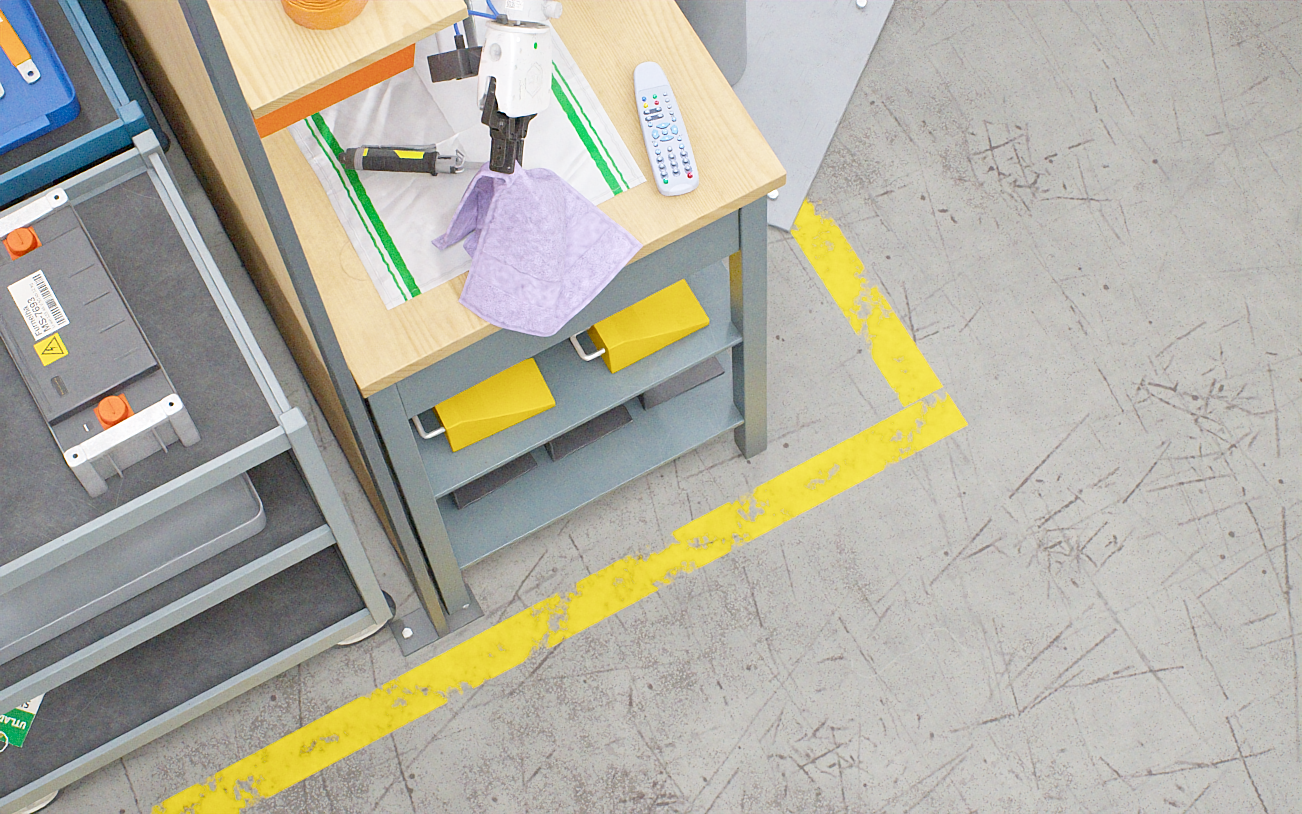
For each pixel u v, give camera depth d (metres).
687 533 3.808
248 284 4.024
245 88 2.380
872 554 3.780
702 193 3.035
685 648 3.732
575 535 3.816
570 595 3.775
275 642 3.592
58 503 2.945
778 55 4.144
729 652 3.726
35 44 3.213
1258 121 4.064
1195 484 3.804
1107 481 3.812
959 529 3.791
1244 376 3.875
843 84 4.115
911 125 4.091
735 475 3.845
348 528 3.254
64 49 3.212
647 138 3.046
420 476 3.267
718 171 3.047
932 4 4.187
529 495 3.675
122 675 3.582
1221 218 3.992
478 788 3.656
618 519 3.824
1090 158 4.049
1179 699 3.663
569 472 3.687
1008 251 3.985
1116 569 3.752
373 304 2.992
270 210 2.462
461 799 3.650
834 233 4.013
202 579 3.259
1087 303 3.940
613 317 3.368
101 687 3.576
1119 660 3.693
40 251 2.967
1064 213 4.009
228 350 3.020
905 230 4.010
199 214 4.083
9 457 2.973
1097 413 3.860
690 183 3.019
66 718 3.559
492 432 3.383
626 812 3.631
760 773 3.646
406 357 2.960
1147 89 4.098
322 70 2.384
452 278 3.002
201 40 2.166
